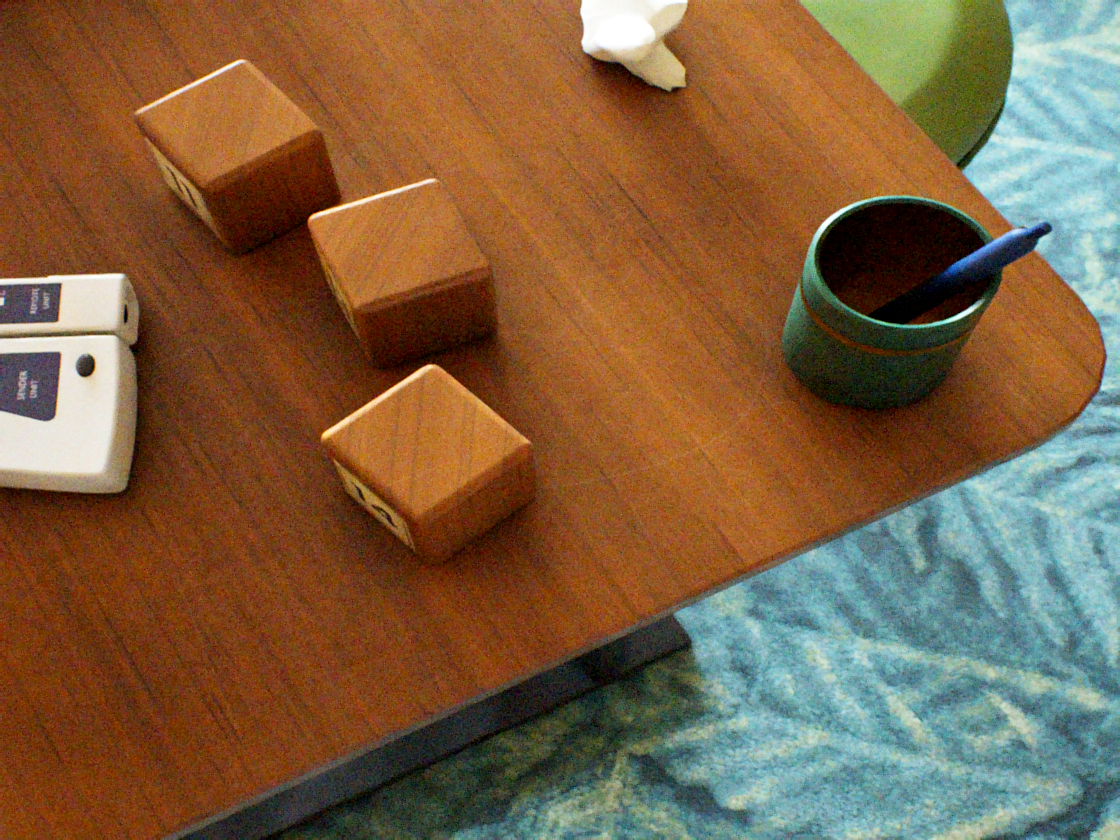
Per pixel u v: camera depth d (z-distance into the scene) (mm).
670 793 1540
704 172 795
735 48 827
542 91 817
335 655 692
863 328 655
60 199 794
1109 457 1683
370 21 838
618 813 1533
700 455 729
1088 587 1623
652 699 1580
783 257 773
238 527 718
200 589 705
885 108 810
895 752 1554
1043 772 1544
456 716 1553
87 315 731
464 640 694
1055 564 1634
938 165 794
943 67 1106
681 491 722
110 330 730
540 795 1541
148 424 740
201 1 845
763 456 729
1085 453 1686
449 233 699
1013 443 730
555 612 698
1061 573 1629
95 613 701
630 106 812
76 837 660
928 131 1095
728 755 1555
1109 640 1599
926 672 1587
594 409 740
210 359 754
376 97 817
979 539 1646
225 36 835
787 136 803
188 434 738
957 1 1131
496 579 705
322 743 675
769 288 766
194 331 761
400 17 839
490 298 716
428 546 675
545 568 707
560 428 736
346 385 747
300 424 739
